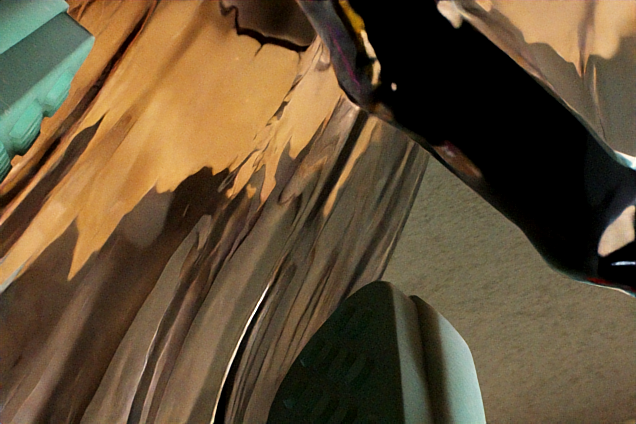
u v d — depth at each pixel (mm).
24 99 64
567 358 326
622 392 302
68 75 77
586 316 338
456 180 453
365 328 86
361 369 79
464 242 410
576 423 302
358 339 86
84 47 79
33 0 76
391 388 73
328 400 80
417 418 70
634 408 295
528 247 386
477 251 401
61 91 76
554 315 347
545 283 363
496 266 386
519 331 349
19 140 73
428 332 84
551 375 324
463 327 367
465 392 80
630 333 321
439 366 80
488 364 344
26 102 65
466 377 83
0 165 70
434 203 447
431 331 84
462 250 406
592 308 339
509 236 398
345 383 82
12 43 69
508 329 353
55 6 79
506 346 346
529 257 380
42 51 72
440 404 75
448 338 86
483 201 428
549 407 313
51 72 71
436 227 430
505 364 339
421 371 78
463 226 420
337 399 81
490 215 416
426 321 86
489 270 386
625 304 333
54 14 78
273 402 94
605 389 307
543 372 327
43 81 69
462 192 442
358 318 87
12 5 73
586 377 315
